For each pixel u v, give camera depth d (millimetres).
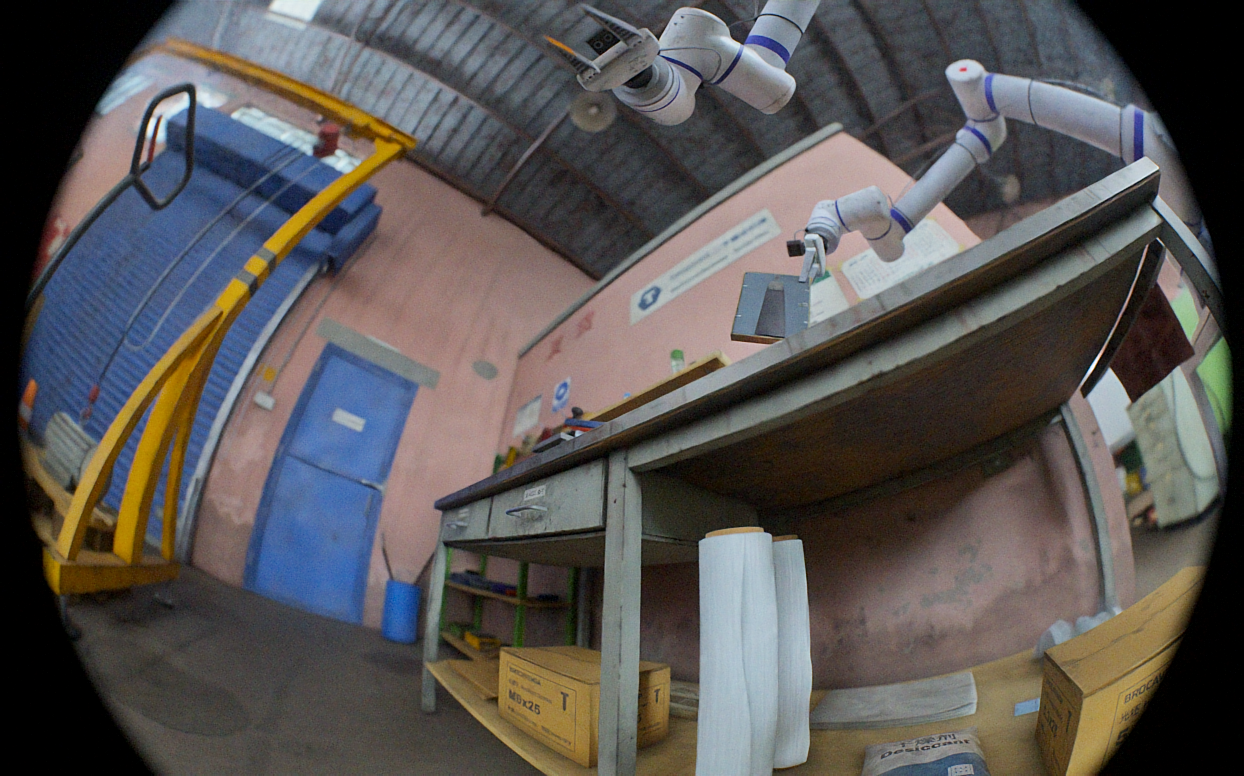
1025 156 2054
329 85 1933
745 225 1738
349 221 2112
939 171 511
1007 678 218
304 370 1871
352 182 1151
